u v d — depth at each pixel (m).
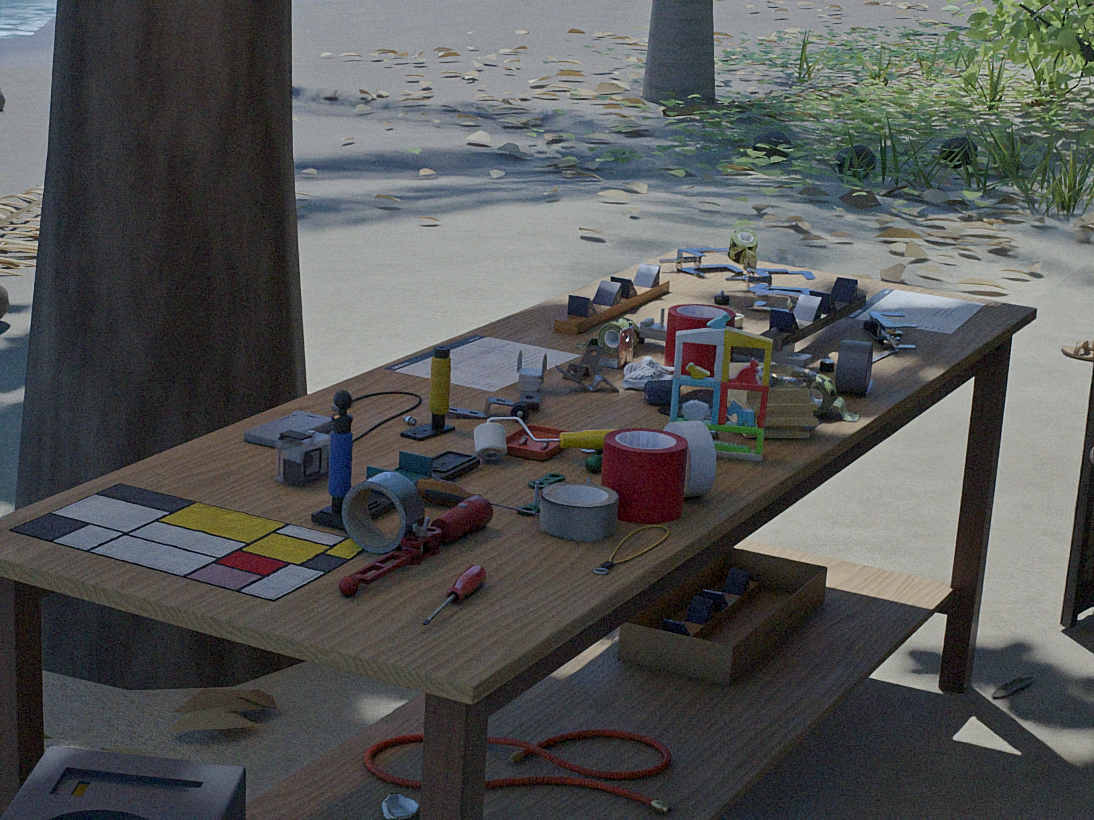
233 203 4.348
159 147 4.268
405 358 3.874
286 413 3.523
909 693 4.675
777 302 4.435
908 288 4.629
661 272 4.627
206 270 4.348
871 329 4.249
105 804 1.781
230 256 4.365
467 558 2.949
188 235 4.323
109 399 4.390
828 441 3.550
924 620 4.487
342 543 2.965
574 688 4.044
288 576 2.843
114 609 4.477
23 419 4.594
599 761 3.755
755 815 4.091
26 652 2.944
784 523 5.681
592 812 3.570
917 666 4.819
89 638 4.512
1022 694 4.697
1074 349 7.474
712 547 3.276
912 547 5.560
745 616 4.421
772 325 3.971
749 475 3.359
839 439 3.564
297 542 2.964
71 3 4.291
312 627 2.688
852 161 10.516
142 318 4.337
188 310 4.357
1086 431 4.937
